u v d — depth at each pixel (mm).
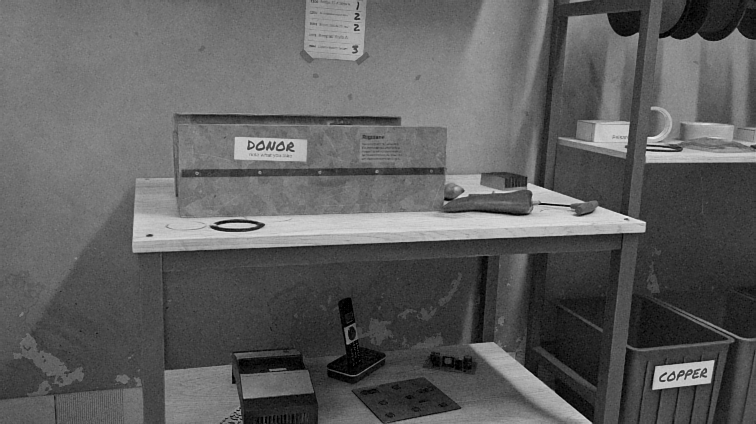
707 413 1830
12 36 1574
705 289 2209
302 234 1212
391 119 1657
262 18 1722
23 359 1716
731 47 2132
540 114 1991
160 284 1165
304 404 1450
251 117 1563
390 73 1842
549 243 1371
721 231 2259
